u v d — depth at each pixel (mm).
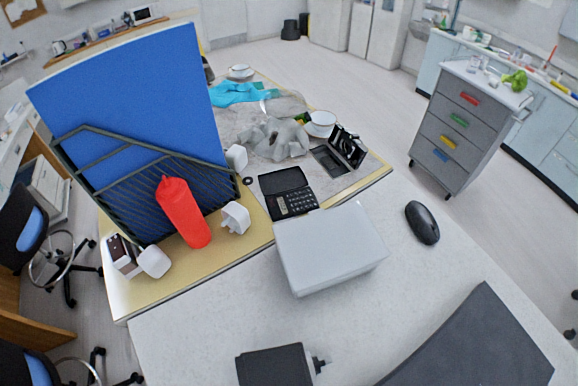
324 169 584
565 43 1209
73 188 1798
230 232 447
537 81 1358
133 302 376
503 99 903
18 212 727
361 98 2593
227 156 547
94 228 1513
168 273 419
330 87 2771
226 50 3943
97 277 1261
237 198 534
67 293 1077
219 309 381
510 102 887
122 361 943
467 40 1829
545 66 1428
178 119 337
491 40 1889
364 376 297
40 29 2050
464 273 393
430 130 1466
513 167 1827
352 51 3618
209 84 901
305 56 3549
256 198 534
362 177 566
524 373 223
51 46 2275
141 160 338
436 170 1544
